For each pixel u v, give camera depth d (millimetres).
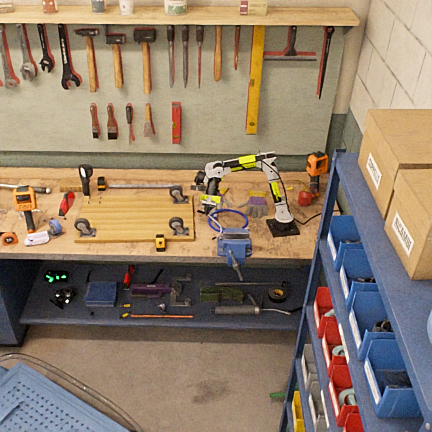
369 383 1327
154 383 3073
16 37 2640
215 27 2576
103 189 3071
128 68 2723
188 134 2955
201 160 3103
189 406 2953
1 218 2870
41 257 2664
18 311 3166
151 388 3046
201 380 3089
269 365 3172
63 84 2737
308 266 3486
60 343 3308
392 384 1352
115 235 2714
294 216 2879
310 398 2027
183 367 3162
